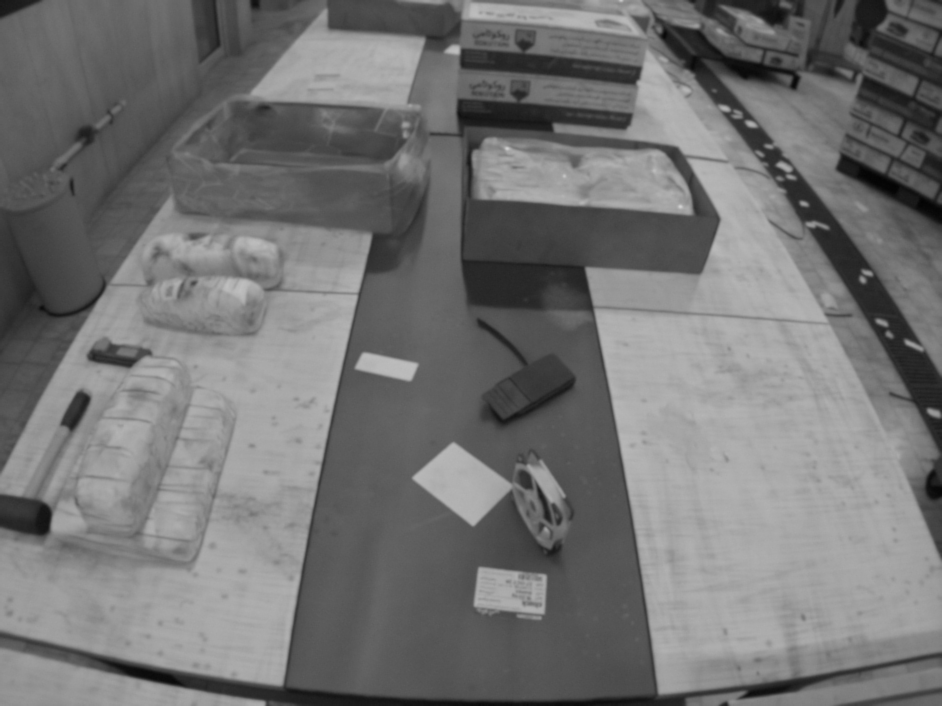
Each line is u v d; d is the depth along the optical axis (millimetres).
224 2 4560
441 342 1212
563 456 1034
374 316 1253
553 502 828
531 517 911
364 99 2075
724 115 4574
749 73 5614
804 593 860
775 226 3345
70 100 2572
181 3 3586
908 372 2527
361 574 854
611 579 874
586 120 2003
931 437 2238
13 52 2071
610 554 905
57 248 2189
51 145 2480
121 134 3150
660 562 898
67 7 2373
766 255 1541
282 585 828
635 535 933
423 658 772
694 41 5681
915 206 3788
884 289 3004
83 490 754
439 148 1818
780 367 1232
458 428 1062
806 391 1185
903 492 1006
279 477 960
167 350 1140
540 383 1122
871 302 2909
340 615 805
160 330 1179
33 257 2161
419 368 1157
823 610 837
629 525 944
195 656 733
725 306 1366
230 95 4195
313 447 1009
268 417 1046
